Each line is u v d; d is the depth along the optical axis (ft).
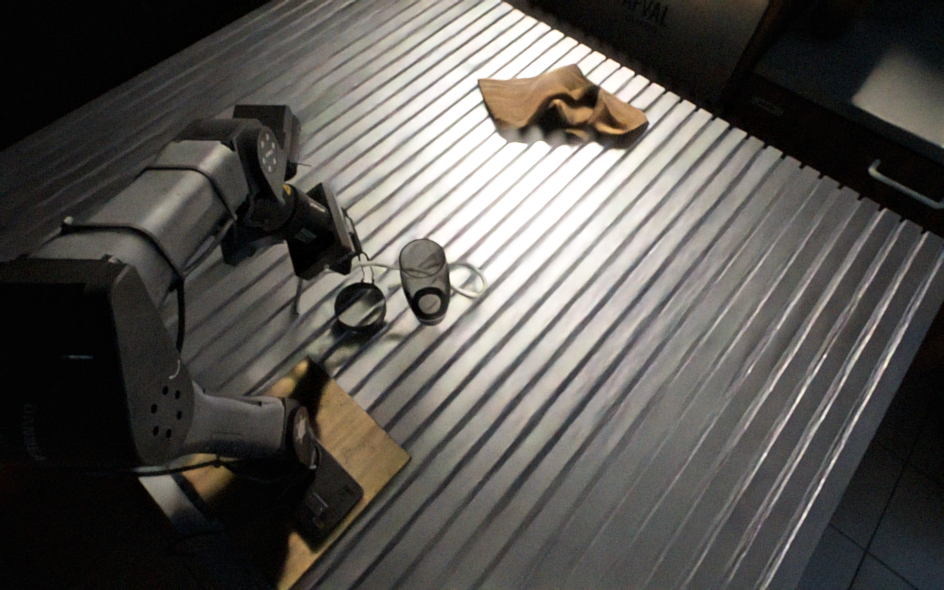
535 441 2.195
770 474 2.132
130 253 0.963
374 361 2.368
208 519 2.047
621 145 3.017
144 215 1.062
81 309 0.972
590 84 3.069
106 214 1.064
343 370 2.388
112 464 0.938
